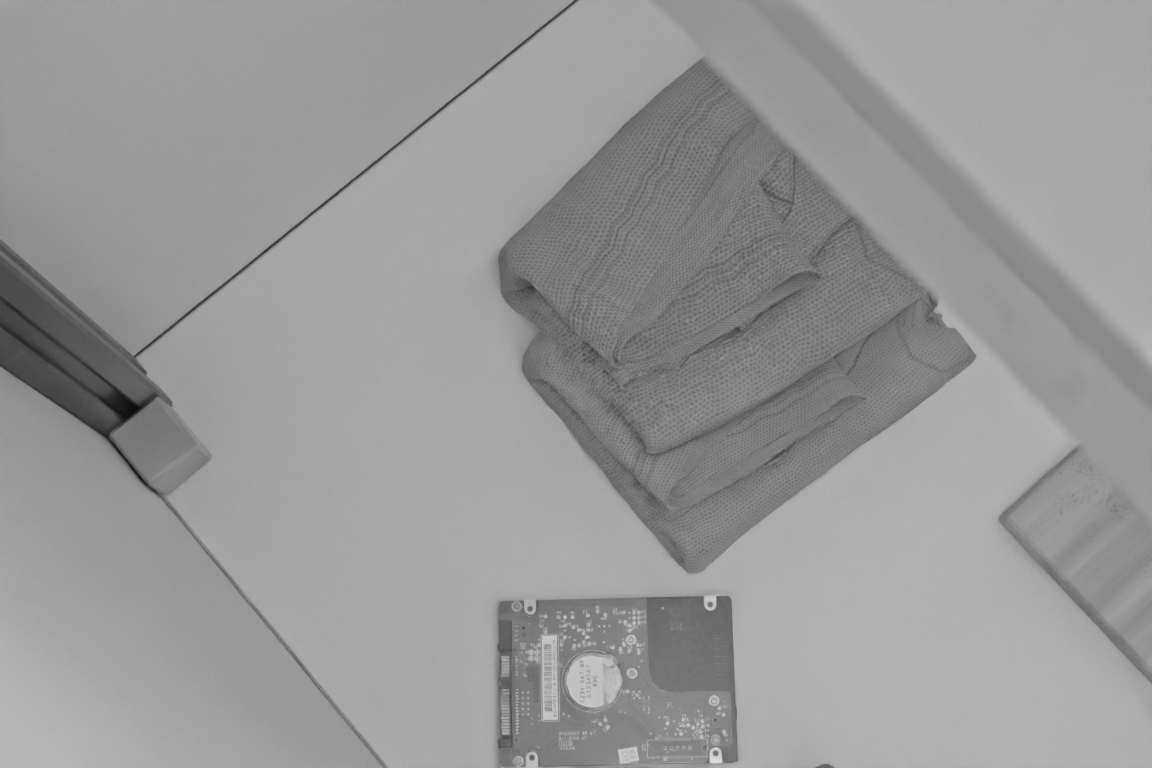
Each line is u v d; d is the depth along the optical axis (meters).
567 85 0.753
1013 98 0.098
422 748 0.686
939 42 0.099
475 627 0.697
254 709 0.503
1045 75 0.099
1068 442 0.714
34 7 0.480
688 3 0.110
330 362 0.723
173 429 0.689
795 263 0.684
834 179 0.111
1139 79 0.099
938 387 0.712
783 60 0.104
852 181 0.108
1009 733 0.686
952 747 0.685
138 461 0.686
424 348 0.725
